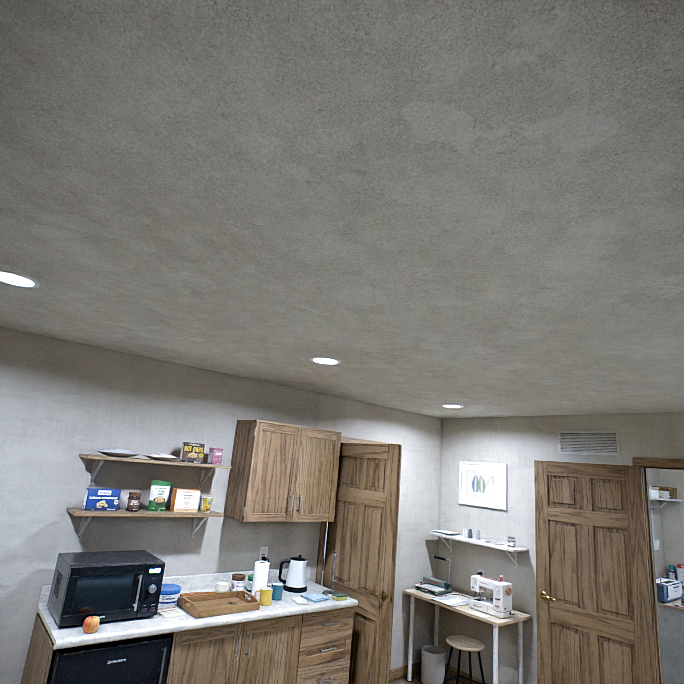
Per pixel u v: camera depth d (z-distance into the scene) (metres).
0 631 2.554
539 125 0.839
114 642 2.426
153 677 2.461
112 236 1.435
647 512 3.537
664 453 3.508
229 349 2.795
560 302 1.633
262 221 1.263
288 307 1.944
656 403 3.260
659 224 1.110
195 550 3.279
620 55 0.690
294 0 0.652
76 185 1.169
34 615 2.658
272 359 2.963
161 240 1.432
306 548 3.850
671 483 5.568
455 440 4.981
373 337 2.270
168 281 1.771
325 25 0.685
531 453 4.303
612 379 2.681
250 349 2.747
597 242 1.216
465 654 4.353
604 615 3.489
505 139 0.880
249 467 3.311
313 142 0.936
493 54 0.707
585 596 3.599
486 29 0.669
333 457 3.779
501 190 1.035
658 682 3.246
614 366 2.400
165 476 3.220
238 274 1.642
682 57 0.685
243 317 2.137
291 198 1.141
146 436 3.177
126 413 3.117
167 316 2.230
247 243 1.400
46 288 1.980
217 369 3.474
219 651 2.715
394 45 0.707
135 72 0.802
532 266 1.382
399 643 4.340
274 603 3.101
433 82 0.767
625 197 1.021
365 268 1.500
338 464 3.792
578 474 3.838
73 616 2.385
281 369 3.257
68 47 0.763
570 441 4.057
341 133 0.904
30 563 2.679
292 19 0.680
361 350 2.538
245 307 1.993
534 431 4.329
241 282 1.714
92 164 1.076
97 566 2.484
